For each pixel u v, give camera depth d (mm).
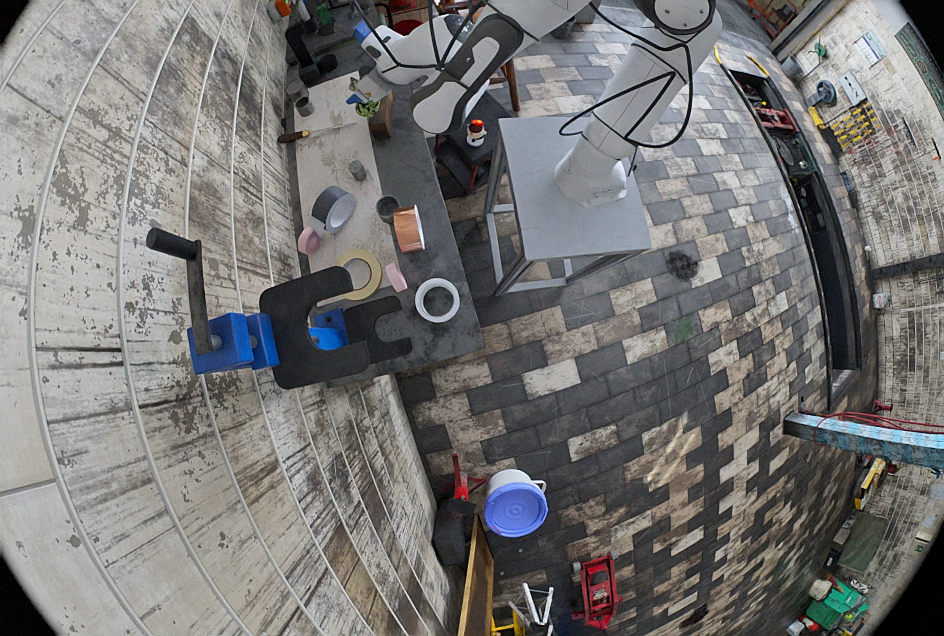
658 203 1737
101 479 142
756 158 1800
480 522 1538
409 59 447
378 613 529
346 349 406
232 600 221
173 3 257
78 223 176
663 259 1701
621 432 1600
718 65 1911
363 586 546
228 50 515
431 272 796
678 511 1535
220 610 190
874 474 1176
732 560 1454
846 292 1759
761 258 1710
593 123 490
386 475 1022
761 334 1654
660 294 1680
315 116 845
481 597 1033
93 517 106
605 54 1868
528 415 1613
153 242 217
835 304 1945
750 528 1487
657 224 1723
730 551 1469
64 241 155
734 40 1990
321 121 843
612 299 1676
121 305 246
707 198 1748
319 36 925
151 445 237
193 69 389
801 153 1924
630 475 1571
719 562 1461
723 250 1711
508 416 1613
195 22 352
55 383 122
